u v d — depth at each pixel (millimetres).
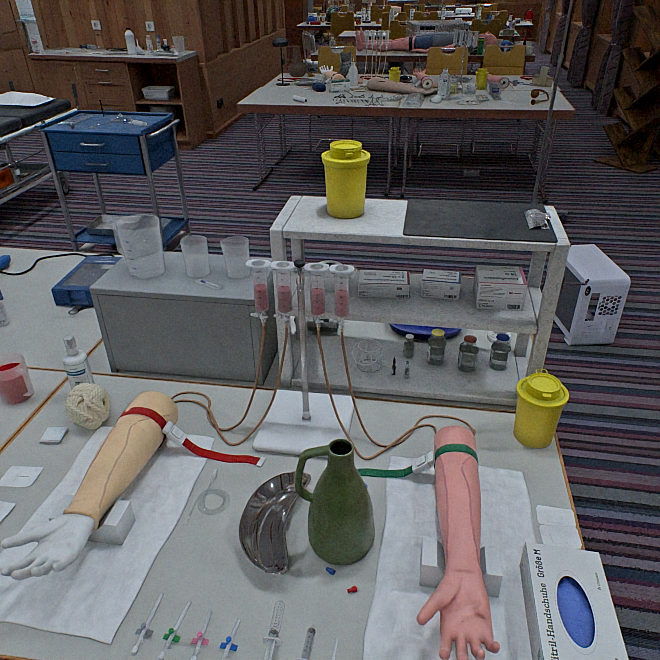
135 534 1185
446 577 1007
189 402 1538
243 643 997
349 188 1345
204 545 1162
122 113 3702
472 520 1092
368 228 1338
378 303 1467
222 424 1463
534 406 1307
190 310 1500
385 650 981
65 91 6177
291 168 5742
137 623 1031
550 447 1382
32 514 1236
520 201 4875
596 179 5312
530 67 10596
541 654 917
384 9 10979
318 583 1089
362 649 986
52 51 6198
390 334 1806
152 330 1554
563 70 10242
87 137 3372
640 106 5461
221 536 1180
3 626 1034
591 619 967
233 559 1134
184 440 1366
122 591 1080
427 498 1250
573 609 980
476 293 1438
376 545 1157
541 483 1289
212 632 1014
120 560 1135
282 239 1354
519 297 1409
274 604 1055
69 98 6209
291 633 1010
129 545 1164
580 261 3025
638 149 5610
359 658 974
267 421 1437
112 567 1123
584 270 2938
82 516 1122
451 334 1755
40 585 1095
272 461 1353
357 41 7192
